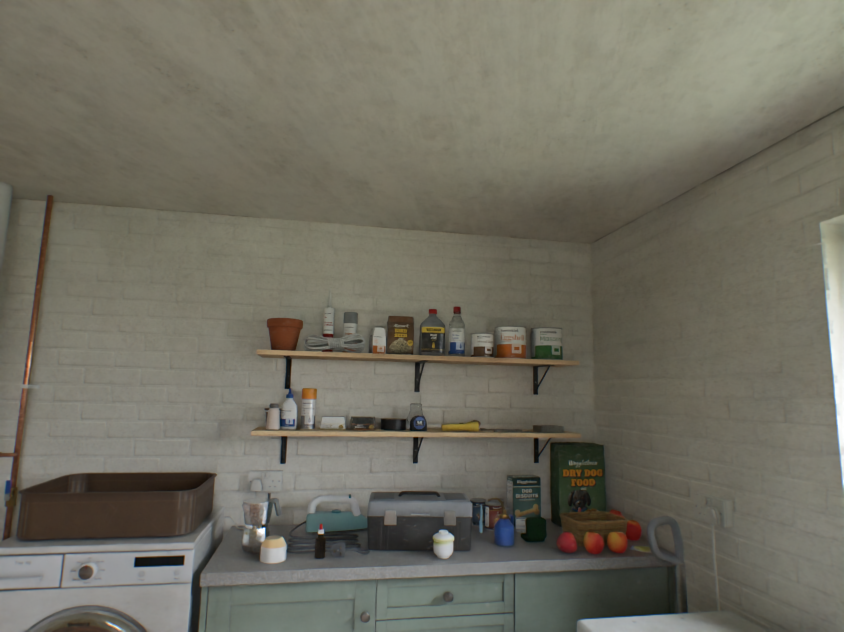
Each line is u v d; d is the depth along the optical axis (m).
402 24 1.172
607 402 2.584
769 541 1.626
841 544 1.408
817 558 1.471
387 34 1.206
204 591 1.728
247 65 1.333
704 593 1.887
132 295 2.356
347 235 2.578
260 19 1.166
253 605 1.756
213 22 1.179
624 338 2.462
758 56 1.255
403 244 2.625
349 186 2.106
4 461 2.175
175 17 1.166
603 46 1.231
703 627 1.520
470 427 2.359
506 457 2.576
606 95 1.431
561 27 1.170
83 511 1.731
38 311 2.209
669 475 2.107
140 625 1.671
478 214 2.401
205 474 2.201
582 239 2.749
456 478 2.513
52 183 2.143
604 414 2.606
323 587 1.797
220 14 1.153
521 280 2.717
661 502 2.143
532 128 1.616
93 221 2.368
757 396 1.698
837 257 1.506
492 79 1.369
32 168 1.998
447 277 2.645
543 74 1.343
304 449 2.402
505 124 1.596
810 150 1.553
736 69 1.306
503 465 2.566
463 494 2.171
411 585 1.852
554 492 2.460
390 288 2.583
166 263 2.403
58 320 2.288
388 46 1.248
